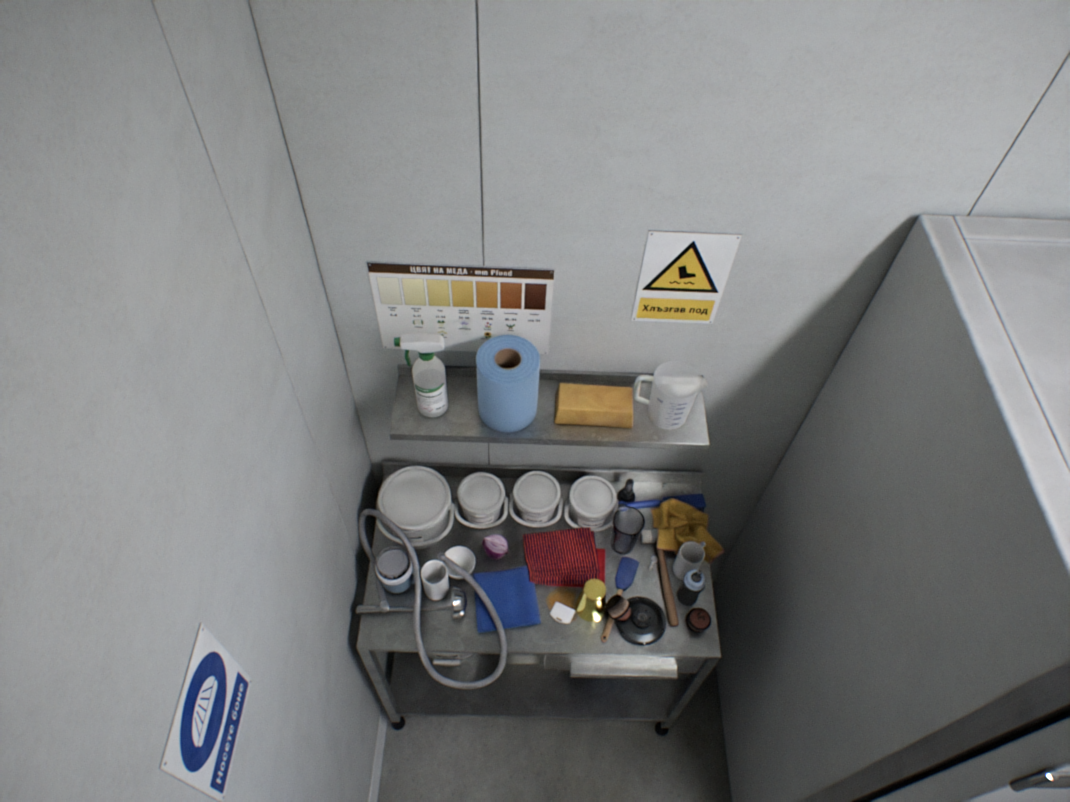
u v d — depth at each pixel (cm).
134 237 90.4
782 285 173.7
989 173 148.5
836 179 150.0
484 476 228.0
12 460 70.0
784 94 135.4
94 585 84.4
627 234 161.9
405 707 263.7
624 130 141.6
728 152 145.3
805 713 204.4
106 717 87.9
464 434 189.6
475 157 146.8
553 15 124.5
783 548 225.7
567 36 127.3
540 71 132.4
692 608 218.1
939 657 141.1
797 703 210.4
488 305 179.5
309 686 175.6
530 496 224.6
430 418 191.9
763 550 243.9
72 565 80.1
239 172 122.4
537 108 138.2
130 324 90.2
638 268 169.9
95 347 83.0
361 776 241.4
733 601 275.4
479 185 152.1
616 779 271.7
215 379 115.7
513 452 232.3
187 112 103.2
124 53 86.8
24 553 72.2
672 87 134.5
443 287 174.8
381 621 211.8
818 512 200.4
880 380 168.2
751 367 197.8
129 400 90.6
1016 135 141.6
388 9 124.0
